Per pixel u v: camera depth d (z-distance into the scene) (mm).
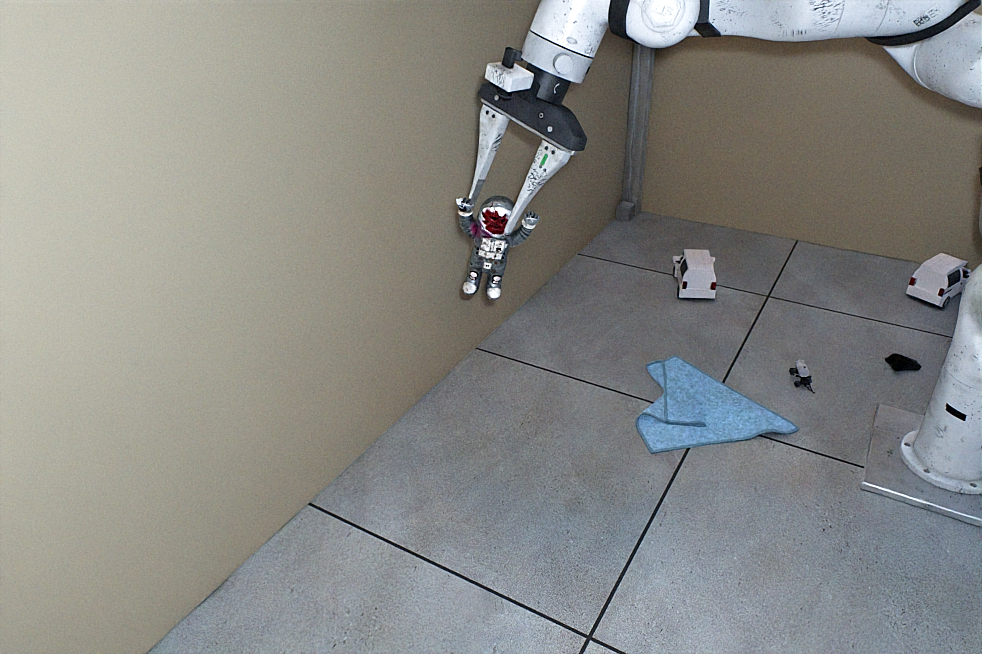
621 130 1696
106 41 600
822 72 1494
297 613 848
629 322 1387
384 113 933
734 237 1702
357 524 964
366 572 896
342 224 916
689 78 1636
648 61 1626
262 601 864
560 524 956
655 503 984
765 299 1450
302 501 987
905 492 972
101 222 636
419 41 959
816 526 942
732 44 1557
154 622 807
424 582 881
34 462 637
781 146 1602
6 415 605
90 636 736
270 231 812
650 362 1232
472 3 1043
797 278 1522
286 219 829
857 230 1602
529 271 1444
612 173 1715
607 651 797
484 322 1328
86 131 604
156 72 645
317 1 788
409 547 929
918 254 1561
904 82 1429
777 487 1004
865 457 1051
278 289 846
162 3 634
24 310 597
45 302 610
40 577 670
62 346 633
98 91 605
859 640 801
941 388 956
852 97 1487
